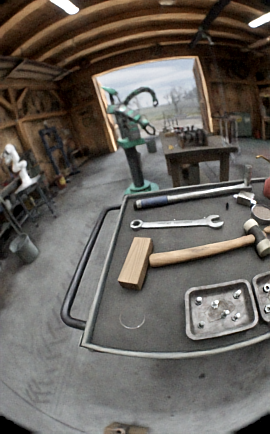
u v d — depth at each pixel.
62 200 2.963
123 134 1.819
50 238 1.959
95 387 0.466
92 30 1.398
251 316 0.166
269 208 0.344
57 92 4.088
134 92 1.562
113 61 3.344
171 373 0.510
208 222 0.397
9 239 1.961
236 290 0.227
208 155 1.117
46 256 1.662
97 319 0.258
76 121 4.980
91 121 4.962
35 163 2.865
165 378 0.487
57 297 1.154
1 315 0.960
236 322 0.177
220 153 1.085
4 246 1.807
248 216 0.375
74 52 2.221
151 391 0.419
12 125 2.482
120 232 0.474
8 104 2.142
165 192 0.589
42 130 3.057
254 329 0.151
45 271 1.455
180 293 0.270
